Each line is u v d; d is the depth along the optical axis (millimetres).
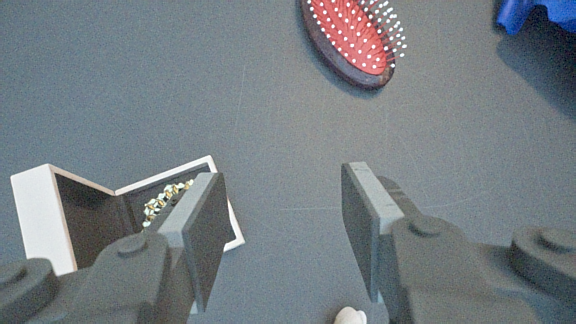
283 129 259
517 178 261
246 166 247
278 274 224
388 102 274
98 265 53
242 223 233
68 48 266
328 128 262
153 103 257
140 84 261
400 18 303
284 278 224
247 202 238
